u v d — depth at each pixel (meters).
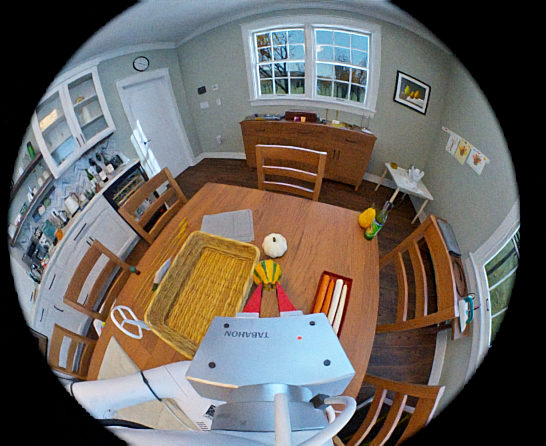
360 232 0.566
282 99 1.639
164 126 1.948
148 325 0.286
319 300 0.399
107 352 0.235
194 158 2.803
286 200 0.728
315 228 0.603
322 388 0.061
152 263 0.539
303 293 0.439
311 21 0.564
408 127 1.137
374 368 0.599
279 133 1.703
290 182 2.107
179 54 1.195
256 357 0.092
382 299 0.960
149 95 1.368
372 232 0.497
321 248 0.539
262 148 0.779
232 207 0.726
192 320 0.391
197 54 1.224
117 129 1.135
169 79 1.425
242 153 2.677
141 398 0.055
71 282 0.264
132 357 0.268
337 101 1.442
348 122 1.568
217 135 2.530
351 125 1.441
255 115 1.757
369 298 0.390
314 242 0.560
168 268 0.421
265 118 1.638
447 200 0.874
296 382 0.065
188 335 0.357
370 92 1.096
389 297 0.953
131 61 0.649
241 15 0.607
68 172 0.655
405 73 0.598
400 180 1.251
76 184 0.819
